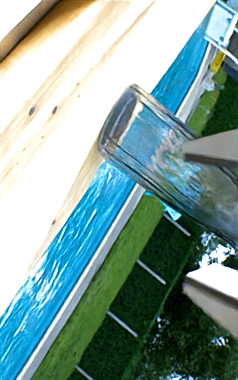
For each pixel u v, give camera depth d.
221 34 5.986
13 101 0.249
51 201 0.420
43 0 0.265
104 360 18.800
